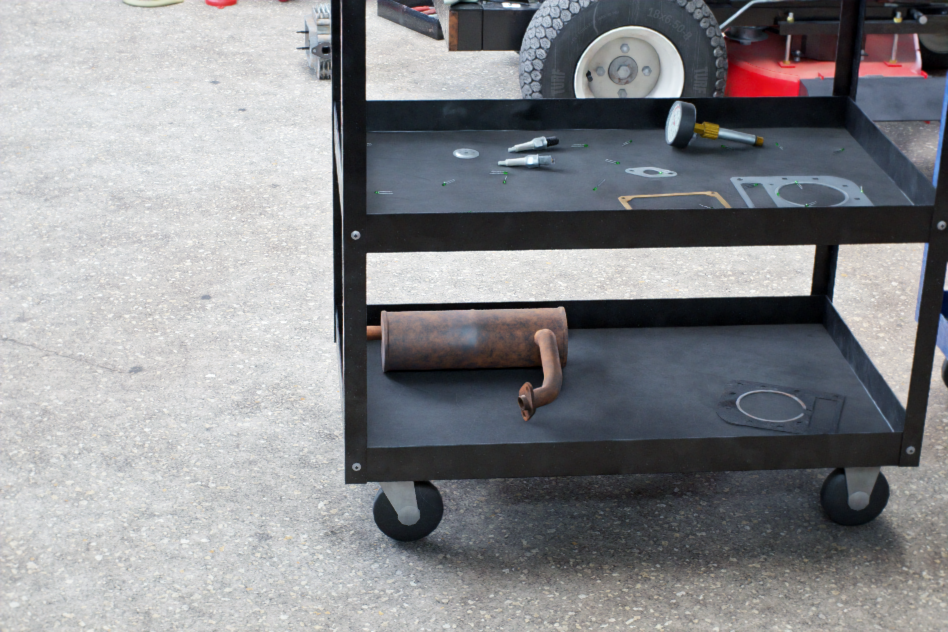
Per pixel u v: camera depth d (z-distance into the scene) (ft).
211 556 8.271
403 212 8.079
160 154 13.197
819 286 9.699
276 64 15.316
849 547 8.474
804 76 13.102
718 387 9.048
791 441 8.266
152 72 15.024
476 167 8.638
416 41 16.054
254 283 11.108
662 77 12.916
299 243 11.711
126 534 8.426
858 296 11.147
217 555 8.280
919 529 8.638
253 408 9.605
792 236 7.842
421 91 14.726
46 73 14.928
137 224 11.944
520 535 8.501
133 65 15.191
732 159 8.830
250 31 16.220
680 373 9.182
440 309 9.513
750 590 8.121
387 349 8.940
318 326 10.562
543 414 8.739
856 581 8.209
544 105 9.109
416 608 7.926
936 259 7.949
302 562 8.243
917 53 13.753
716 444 8.231
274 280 11.157
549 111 9.125
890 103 12.673
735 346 9.490
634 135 9.125
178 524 8.518
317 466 9.053
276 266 11.357
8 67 15.055
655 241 7.784
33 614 7.815
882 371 10.195
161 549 8.315
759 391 9.007
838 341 9.500
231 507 8.671
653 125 9.214
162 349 10.232
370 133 9.056
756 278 11.366
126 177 12.744
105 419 9.453
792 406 8.878
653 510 8.740
